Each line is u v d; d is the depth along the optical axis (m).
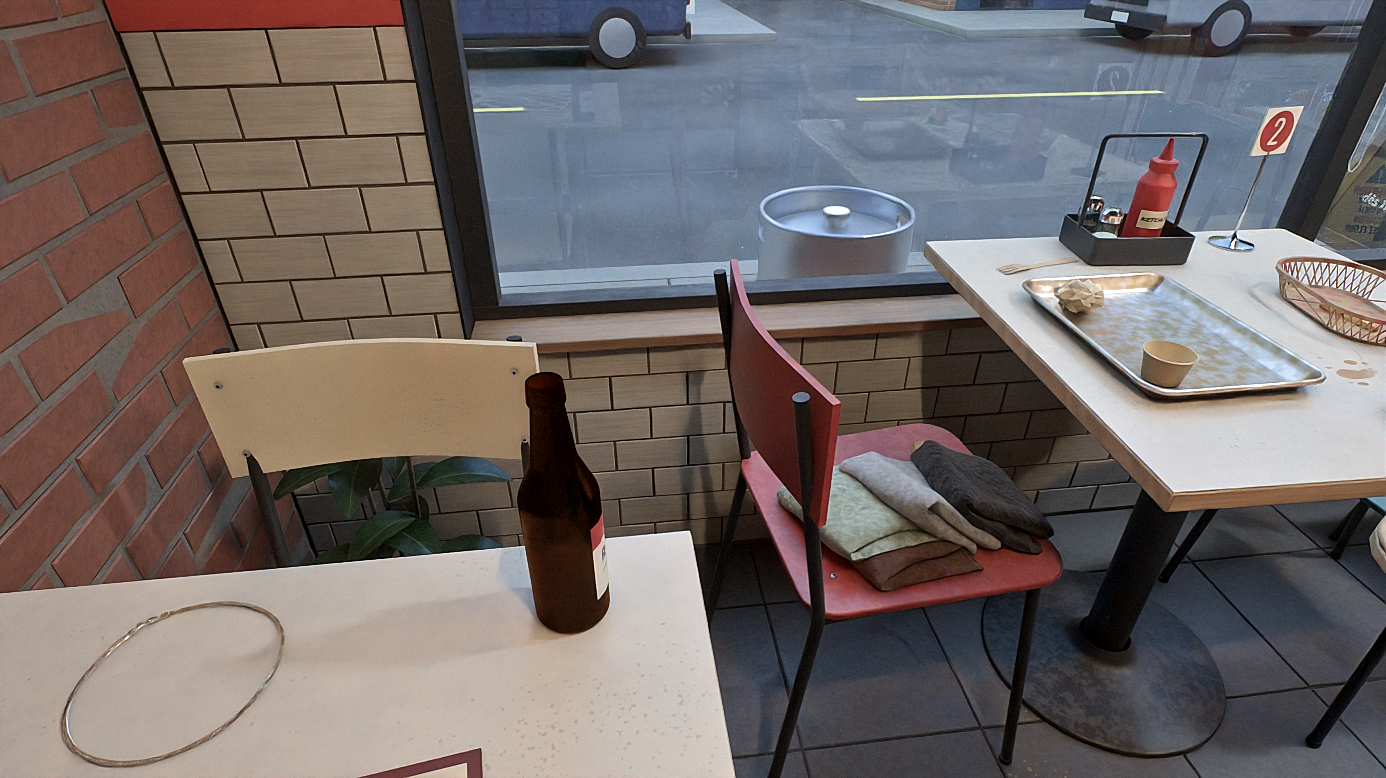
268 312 1.276
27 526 0.821
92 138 0.971
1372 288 1.099
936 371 1.517
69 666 0.567
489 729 0.523
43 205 0.876
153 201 1.091
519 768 0.498
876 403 1.543
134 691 0.549
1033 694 1.362
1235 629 1.502
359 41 1.073
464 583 0.639
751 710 1.352
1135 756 1.270
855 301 1.492
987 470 1.152
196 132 1.112
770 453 0.930
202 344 1.197
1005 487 1.119
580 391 1.439
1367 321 1.031
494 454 0.958
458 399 0.916
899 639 1.485
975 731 1.314
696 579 0.642
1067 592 1.564
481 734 0.519
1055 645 1.440
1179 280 1.178
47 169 0.890
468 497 1.545
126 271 1.021
